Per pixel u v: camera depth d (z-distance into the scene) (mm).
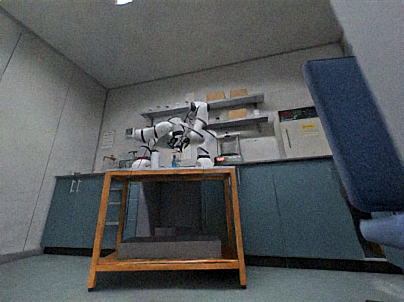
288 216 1667
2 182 2010
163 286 1279
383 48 108
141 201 2171
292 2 2215
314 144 1910
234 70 3097
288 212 1678
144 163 1653
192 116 2126
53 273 1583
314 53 2809
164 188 2632
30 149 2307
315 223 1596
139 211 2109
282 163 1837
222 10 2288
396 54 100
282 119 2096
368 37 119
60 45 2730
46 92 2590
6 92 2151
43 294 1199
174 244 1377
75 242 2141
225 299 1085
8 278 1491
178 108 2894
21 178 2178
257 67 2996
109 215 2145
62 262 1900
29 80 2403
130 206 2114
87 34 2566
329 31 2600
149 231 2244
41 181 2378
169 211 2498
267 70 2926
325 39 2726
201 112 1852
